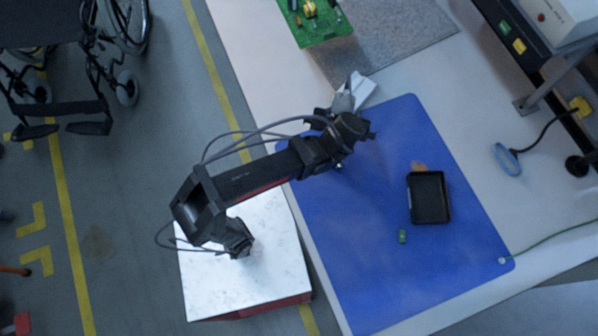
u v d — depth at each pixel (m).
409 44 1.120
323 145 0.786
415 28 1.141
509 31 0.741
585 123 0.942
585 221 0.927
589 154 0.916
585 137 1.085
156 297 1.756
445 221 0.904
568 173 0.972
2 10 1.757
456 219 0.936
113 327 1.715
